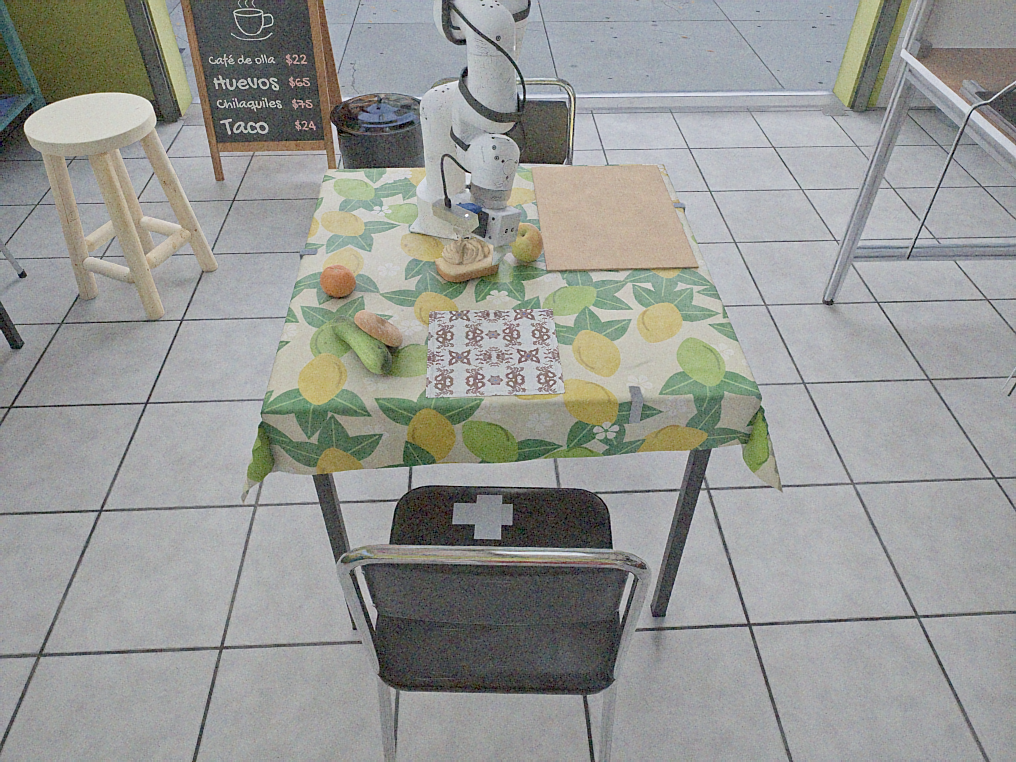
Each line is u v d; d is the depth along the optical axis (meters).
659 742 1.547
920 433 2.189
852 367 2.398
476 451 1.264
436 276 1.450
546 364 1.265
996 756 1.530
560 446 1.263
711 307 1.385
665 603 1.714
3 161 3.371
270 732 1.555
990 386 2.338
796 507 1.990
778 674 1.655
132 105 2.351
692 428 1.251
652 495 2.016
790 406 2.267
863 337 2.508
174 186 2.504
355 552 0.899
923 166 3.401
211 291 2.667
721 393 1.218
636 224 1.585
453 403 1.198
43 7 3.354
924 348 2.469
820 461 2.108
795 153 3.482
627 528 1.937
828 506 1.993
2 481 2.033
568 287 1.427
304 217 3.036
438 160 1.457
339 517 1.446
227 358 2.407
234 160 3.389
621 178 1.731
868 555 1.882
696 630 1.731
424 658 1.196
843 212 3.098
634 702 1.607
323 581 1.817
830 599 1.791
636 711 1.593
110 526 1.928
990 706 1.605
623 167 1.770
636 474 2.069
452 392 1.214
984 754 1.532
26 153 3.429
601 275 1.456
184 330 2.508
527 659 1.196
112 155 2.506
